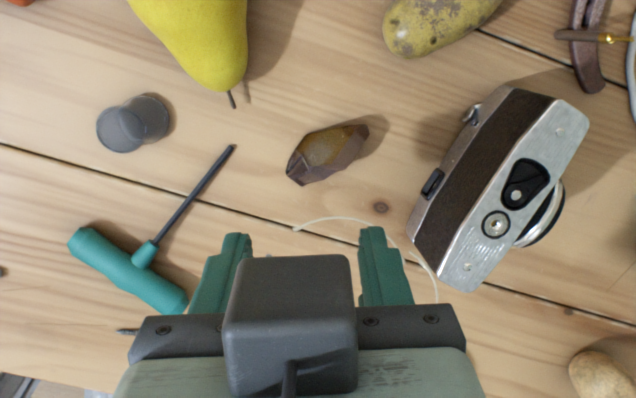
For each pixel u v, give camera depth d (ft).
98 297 1.262
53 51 1.093
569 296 1.406
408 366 0.476
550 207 1.035
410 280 1.340
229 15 0.959
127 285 1.191
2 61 1.088
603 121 1.271
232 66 1.031
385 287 0.655
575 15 1.154
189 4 0.904
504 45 1.192
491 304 1.387
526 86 1.225
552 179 1.012
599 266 1.389
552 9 1.180
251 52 1.137
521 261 1.359
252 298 0.456
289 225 1.270
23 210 1.182
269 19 1.121
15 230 1.194
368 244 0.764
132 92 1.134
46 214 1.191
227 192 1.221
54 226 1.201
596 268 1.390
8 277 1.224
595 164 1.302
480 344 1.420
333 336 0.423
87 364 1.311
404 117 1.215
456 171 1.148
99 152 1.163
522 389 1.480
